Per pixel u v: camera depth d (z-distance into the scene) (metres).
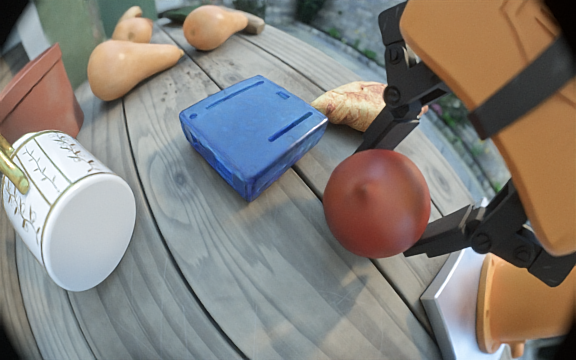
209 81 0.163
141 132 0.122
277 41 0.250
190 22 0.146
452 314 0.081
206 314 0.082
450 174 0.180
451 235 0.055
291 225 0.113
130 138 0.118
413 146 0.182
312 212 0.120
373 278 0.106
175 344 0.066
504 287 0.070
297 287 0.096
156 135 0.124
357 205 0.060
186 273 0.087
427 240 0.068
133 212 0.083
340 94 0.146
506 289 0.067
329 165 0.141
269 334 0.081
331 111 0.141
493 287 0.083
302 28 2.793
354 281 0.103
